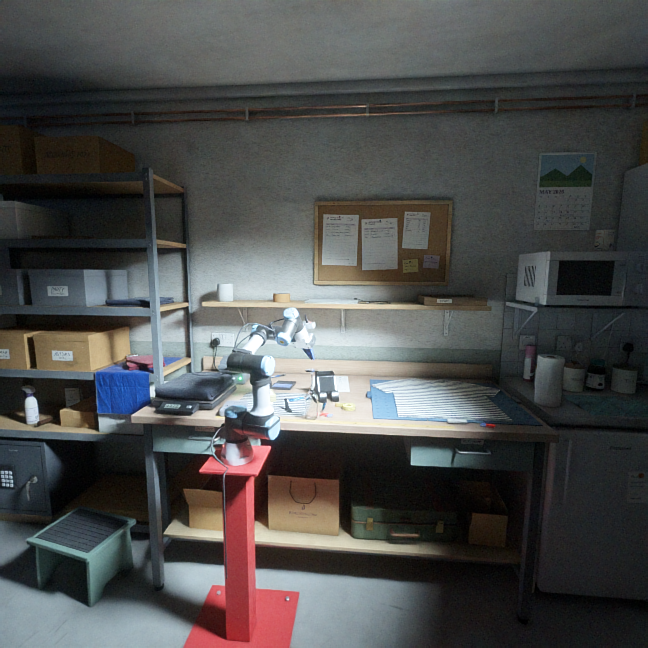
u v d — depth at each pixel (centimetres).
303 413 167.2
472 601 175.3
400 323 227.2
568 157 205.9
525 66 193.3
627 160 203.6
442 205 214.7
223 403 180.2
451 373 226.1
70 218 238.3
